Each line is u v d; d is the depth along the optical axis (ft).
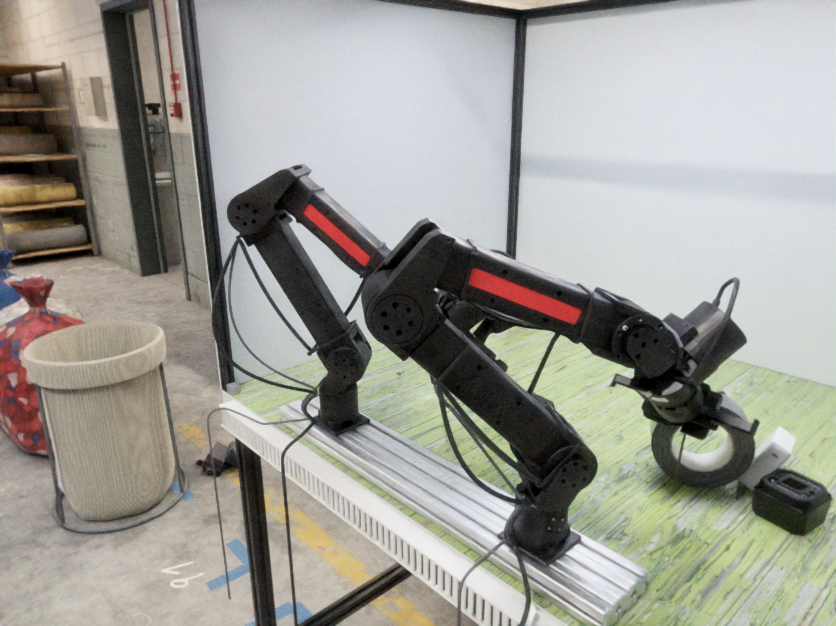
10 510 7.342
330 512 7.278
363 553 6.609
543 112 5.020
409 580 6.230
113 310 14.542
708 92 4.071
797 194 3.824
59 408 6.627
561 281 2.066
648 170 4.485
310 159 3.971
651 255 4.611
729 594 2.263
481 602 2.299
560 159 5.000
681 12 4.085
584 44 4.633
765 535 2.571
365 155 4.257
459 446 3.253
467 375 2.051
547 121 5.011
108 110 16.585
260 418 3.578
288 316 4.132
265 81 3.645
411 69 4.355
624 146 4.578
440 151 4.723
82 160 19.240
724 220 4.174
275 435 3.390
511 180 5.330
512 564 2.355
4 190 18.262
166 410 7.223
